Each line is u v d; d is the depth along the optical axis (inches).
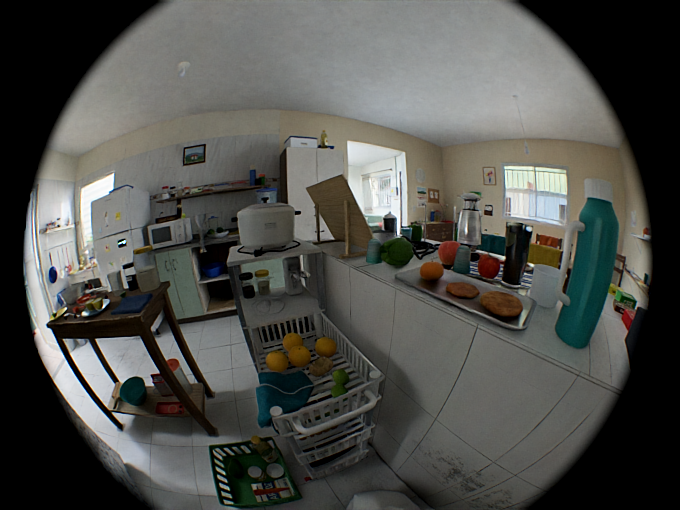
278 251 28.07
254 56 35.73
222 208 81.10
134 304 18.30
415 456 15.56
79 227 35.60
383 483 17.71
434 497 10.40
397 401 18.95
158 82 26.54
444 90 55.85
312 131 91.65
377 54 40.10
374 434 25.15
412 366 16.50
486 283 15.05
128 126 38.50
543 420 4.15
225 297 87.01
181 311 64.70
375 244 23.93
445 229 136.00
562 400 3.47
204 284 78.85
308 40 32.66
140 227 51.99
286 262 35.72
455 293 14.13
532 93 29.59
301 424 12.19
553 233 71.61
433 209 141.22
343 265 26.28
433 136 117.83
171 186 65.78
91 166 32.83
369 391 15.50
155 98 33.87
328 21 24.58
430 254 27.88
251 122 76.21
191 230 75.76
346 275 25.94
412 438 16.36
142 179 56.19
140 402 19.06
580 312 4.68
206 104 56.29
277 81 54.46
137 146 49.06
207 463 17.21
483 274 16.73
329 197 30.27
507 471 4.33
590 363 2.82
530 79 22.88
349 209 25.95
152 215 63.62
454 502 7.09
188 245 61.25
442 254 21.64
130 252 43.85
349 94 70.49
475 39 19.66
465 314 11.63
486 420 8.48
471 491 6.19
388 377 20.27
